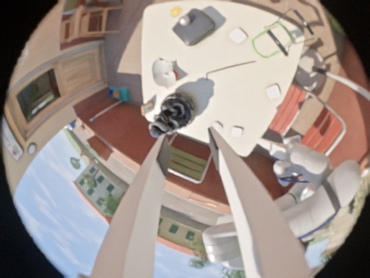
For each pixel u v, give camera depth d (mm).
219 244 163
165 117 495
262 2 336
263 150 1397
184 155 1075
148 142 1311
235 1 451
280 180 201
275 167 197
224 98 504
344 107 278
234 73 412
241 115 520
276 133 1161
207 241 182
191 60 445
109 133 1290
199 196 945
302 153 158
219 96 508
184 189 962
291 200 226
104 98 1872
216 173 1150
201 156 1292
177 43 407
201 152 1336
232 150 57
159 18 332
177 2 254
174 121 472
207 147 1412
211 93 515
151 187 52
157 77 532
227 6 219
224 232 174
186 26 288
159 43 429
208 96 531
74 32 398
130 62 1326
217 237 176
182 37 324
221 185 1050
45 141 757
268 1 292
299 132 982
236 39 304
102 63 1502
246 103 472
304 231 63
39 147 626
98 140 1227
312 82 549
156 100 673
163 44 428
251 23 238
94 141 1191
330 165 91
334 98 420
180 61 465
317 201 73
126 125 1459
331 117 259
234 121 557
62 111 1019
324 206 54
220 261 135
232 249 149
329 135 275
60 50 483
